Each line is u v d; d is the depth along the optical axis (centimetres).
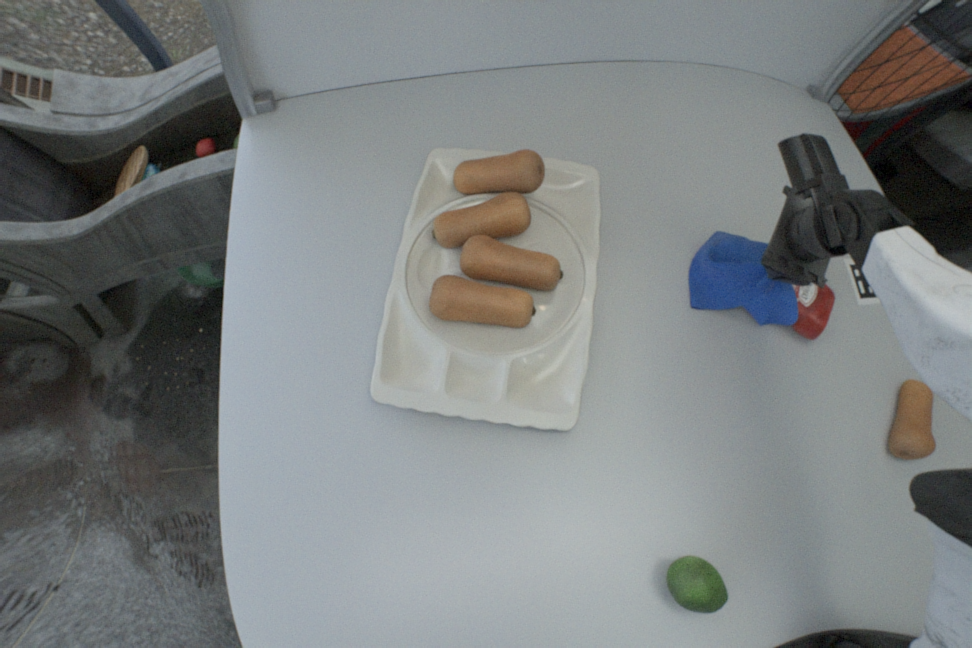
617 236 74.4
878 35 78.1
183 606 126.5
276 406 65.1
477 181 71.8
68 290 119.1
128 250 117.1
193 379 153.9
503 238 72.6
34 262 106.0
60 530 132.8
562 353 65.9
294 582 57.2
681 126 82.5
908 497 58.7
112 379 153.6
